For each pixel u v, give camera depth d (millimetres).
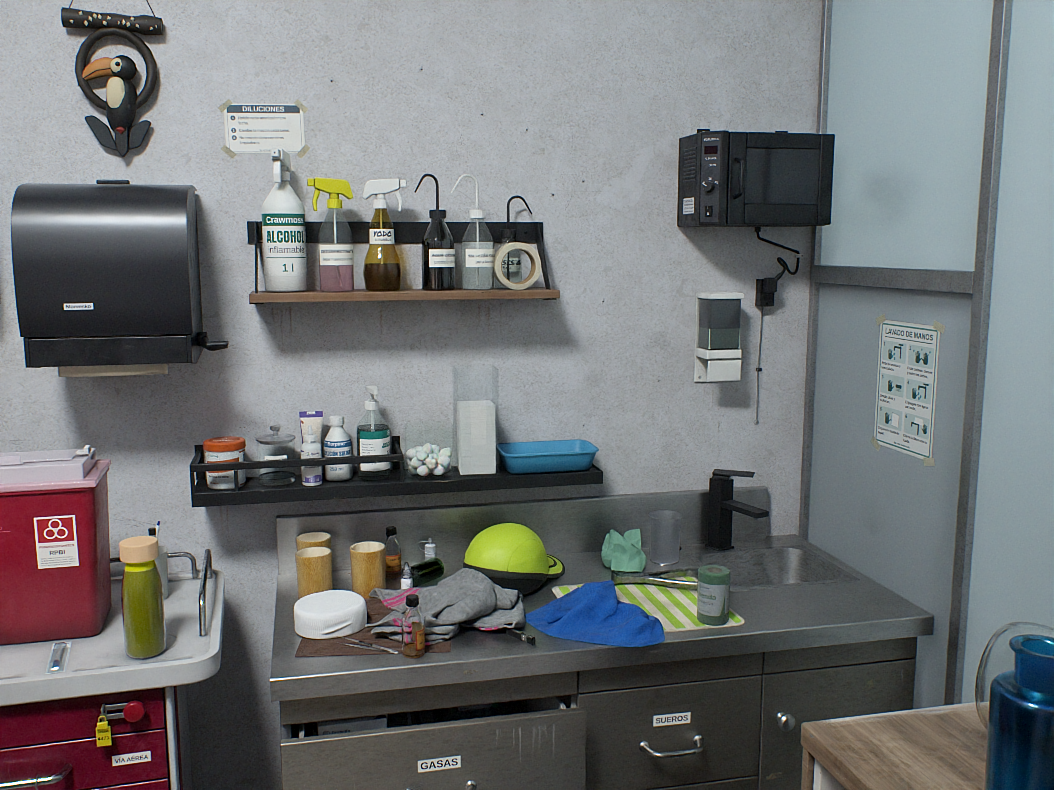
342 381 2114
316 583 1938
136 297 1774
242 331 2052
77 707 1564
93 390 2005
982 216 1723
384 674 1657
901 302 1993
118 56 1892
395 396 2145
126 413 2026
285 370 2084
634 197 2195
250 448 2093
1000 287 1708
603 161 2167
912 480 1978
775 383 2343
